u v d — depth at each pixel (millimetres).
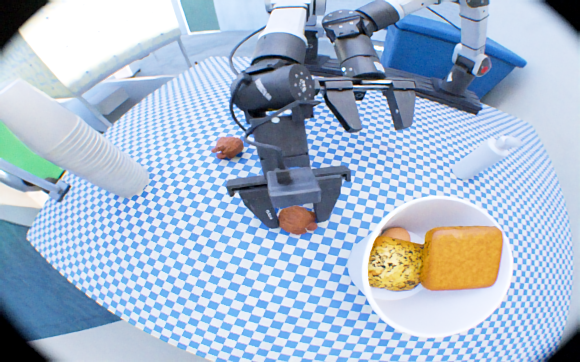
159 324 215
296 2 182
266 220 275
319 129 426
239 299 249
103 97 1345
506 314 206
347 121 244
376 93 514
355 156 388
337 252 291
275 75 165
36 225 283
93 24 578
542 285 223
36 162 1005
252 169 369
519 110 783
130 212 318
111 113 1455
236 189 261
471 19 222
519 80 748
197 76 575
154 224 308
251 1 2650
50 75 587
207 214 321
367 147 401
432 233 183
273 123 195
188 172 365
